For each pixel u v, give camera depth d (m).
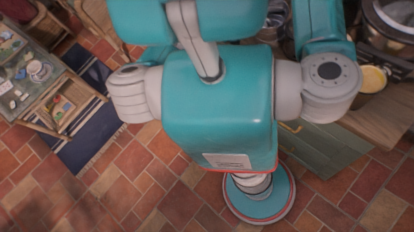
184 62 0.364
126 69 0.425
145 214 1.592
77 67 2.128
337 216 1.363
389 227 1.305
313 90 0.338
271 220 1.340
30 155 1.935
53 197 1.772
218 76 0.327
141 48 2.058
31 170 1.886
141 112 0.422
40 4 2.017
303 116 0.393
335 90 0.329
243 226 1.445
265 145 0.376
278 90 0.348
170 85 0.357
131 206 1.629
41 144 1.947
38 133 1.980
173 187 1.610
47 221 1.721
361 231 1.321
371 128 0.629
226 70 0.341
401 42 0.528
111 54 2.105
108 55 2.108
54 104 1.850
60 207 1.735
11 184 1.880
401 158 1.394
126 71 0.417
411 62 0.565
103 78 2.029
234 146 0.388
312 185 1.440
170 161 1.674
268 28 0.682
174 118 0.349
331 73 0.336
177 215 1.546
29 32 1.981
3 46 1.699
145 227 1.564
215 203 1.521
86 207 1.694
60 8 2.429
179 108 0.349
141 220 1.585
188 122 0.345
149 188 1.644
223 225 1.470
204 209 1.523
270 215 1.294
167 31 0.237
